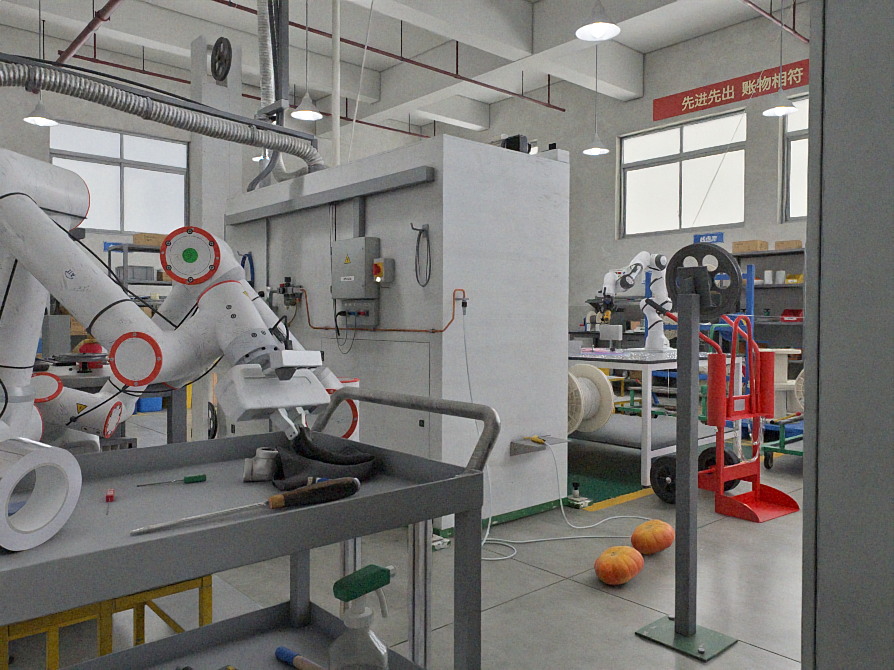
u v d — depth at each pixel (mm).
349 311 3577
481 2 7591
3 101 8831
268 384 1054
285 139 3865
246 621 1165
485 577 2682
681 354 2172
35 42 9055
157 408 7382
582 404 3760
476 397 3229
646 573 2733
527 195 3439
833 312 1016
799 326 8152
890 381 963
